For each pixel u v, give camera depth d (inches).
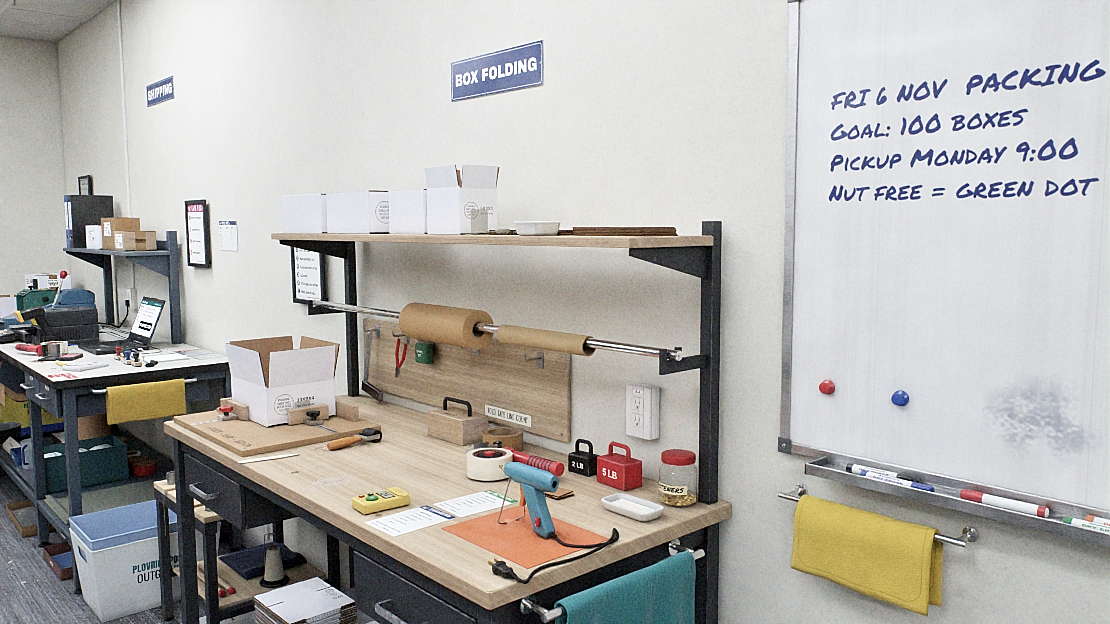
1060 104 49.61
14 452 175.79
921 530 55.59
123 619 122.76
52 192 229.40
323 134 118.91
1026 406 52.11
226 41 142.24
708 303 68.02
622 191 77.00
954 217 54.56
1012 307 52.32
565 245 65.66
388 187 106.98
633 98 75.24
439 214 81.39
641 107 74.62
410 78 101.58
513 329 79.00
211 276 154.70
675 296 73.18
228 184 145.79
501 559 58.31
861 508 61.49
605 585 57.86
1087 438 49.74
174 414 135.45
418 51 99.93
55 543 152.29
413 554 59.48
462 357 96.38
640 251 62.44
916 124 55.99
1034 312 51.41
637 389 75.20
